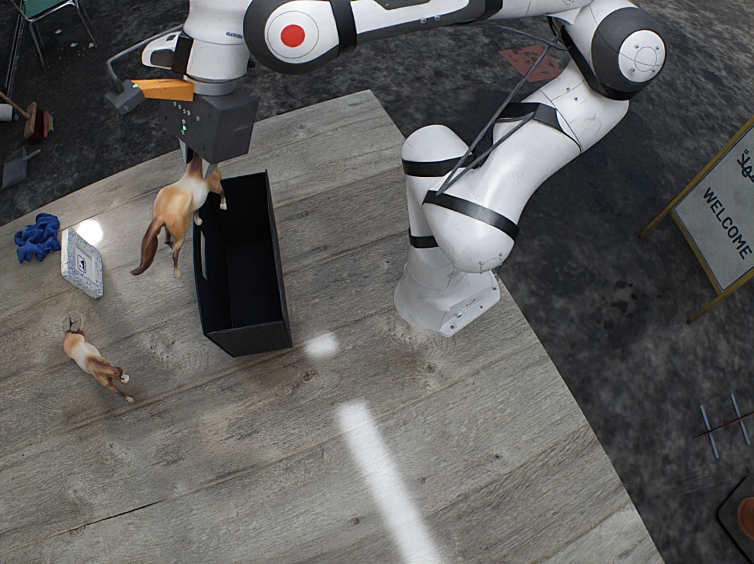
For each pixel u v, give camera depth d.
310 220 1.100
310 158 1.197
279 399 0.893
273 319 0.971
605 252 2.070
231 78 0.528
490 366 0.940
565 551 0.757
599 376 1.776
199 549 0.742
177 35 0.513
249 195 0.959
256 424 0.867
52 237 1.022
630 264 2.045
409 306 0.949
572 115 0.588
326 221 1.100
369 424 0.876
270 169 1.175
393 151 1.217
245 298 0.992
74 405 0.856
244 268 1.028
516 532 0.779
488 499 0.810
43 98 2.567
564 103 0.589
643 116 2.592
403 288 0.947
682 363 1.804
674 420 1.679
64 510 0.747
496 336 0.972
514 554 0.758
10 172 2.233
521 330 0.980
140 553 0.725
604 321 1.897
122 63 2.716
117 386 0.885
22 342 0.915
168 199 0.588
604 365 1.799
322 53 0.440
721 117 2.694
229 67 0.515
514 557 0.755
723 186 1.671
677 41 3.172
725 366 1.797
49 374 0.884
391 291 1.016
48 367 0.892
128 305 0.977
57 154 2.302
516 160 0.625
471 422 0.883
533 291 1.958
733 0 3.792
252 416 0.874
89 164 2.257
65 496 0.761
